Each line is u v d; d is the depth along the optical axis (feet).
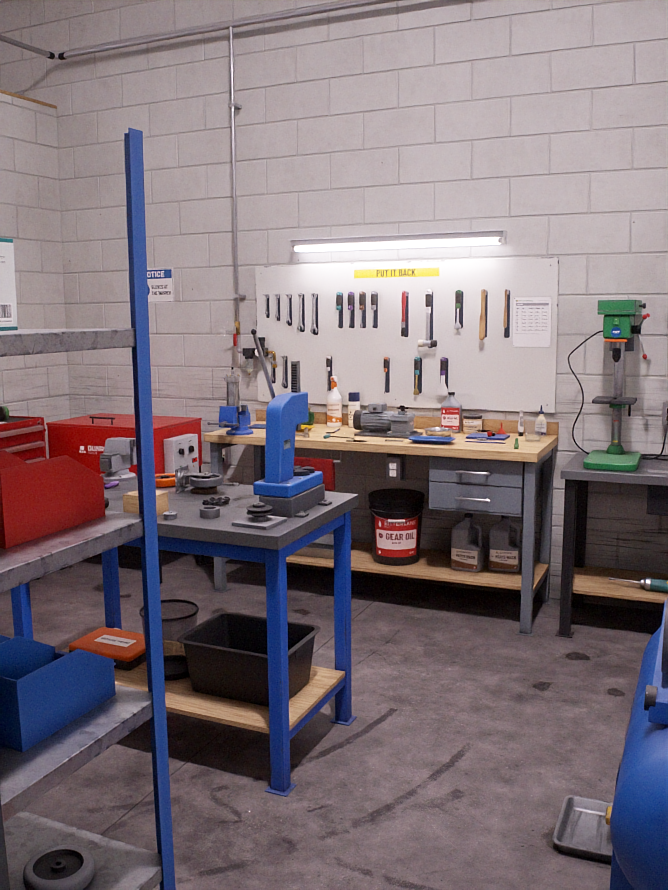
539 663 12.343
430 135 14.823
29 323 17.683
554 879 7.560
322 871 7.744
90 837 5.341
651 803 6.093
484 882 7.547
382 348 15.679
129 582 16.314
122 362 18.230
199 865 7.840
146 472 4.714
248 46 15.990
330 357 16.061
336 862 7.873
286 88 15.797
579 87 13.694
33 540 4.292
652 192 13.480
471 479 13.495
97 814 8.663
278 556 8.649
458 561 14.475
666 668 6.833
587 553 14.740
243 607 14.883
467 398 15.154
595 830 8.260
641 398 14.009
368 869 7.764
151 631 4.833
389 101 15.028
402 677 11.949
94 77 17.510
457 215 14.832
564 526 13.128
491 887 7.476
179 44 16.582
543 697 11.244
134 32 16.965
